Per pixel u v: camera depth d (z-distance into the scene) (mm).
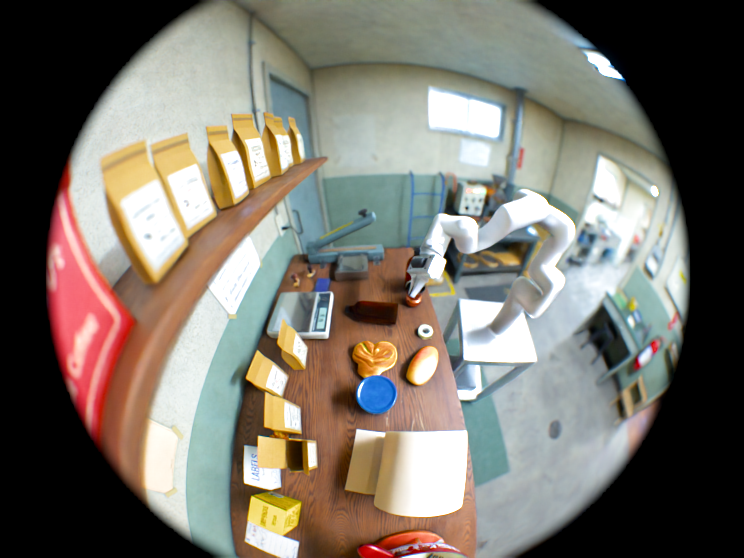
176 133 231
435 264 489
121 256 155
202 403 317
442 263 494
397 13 327
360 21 422
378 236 2506
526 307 552
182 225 190
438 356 621
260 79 503
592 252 1957
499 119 1440
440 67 1080
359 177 1982
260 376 439
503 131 1513
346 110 1476
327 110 1462
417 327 723
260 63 440
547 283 467
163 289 121
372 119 1552
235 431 399
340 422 466
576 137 1038
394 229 2440
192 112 251
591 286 1838
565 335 1374
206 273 153
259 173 385
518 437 811
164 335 91
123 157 53
